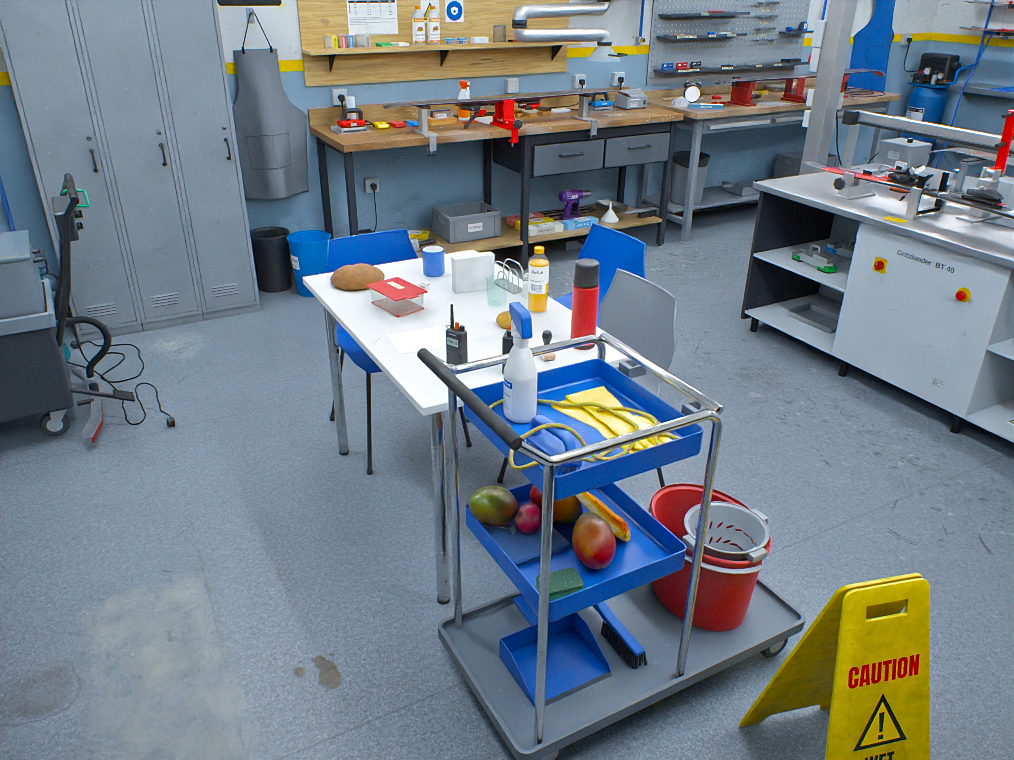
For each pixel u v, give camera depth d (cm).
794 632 220.3
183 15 375.7
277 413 351.9
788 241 426.4
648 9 548.3
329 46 448.7
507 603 228.2
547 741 185.8
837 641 185.3
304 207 489.8
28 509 288.9
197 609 245.3
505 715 194.5
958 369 330.8
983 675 225.5
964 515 291.3
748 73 611.0
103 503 292.6
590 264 227.7
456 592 213.7
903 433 342.1
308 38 449.7
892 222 340.7
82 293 404.4
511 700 198.4
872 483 308.7
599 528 184.5
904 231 334.2
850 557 270.0
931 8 679.0
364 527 281.7
